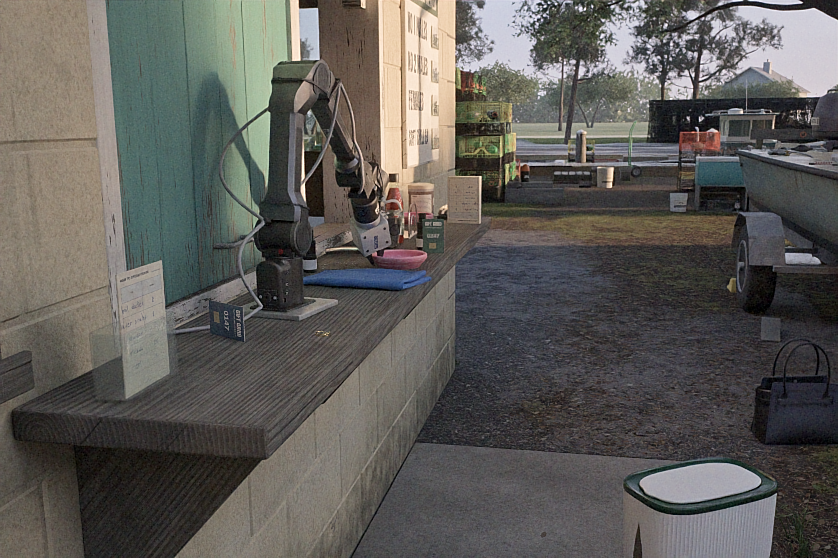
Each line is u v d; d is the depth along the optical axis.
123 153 1.206
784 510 2.681
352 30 2.581
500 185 12.605
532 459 3.101
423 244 2.071
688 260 7.428
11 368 0.842
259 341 1.255
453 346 4.166
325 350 1.202
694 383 3.975
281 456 1.844
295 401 0.992
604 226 9.842
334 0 2.575
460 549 2.454
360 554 2.431
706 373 4.129
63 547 1.078
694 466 2.002
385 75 2.646
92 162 1.116
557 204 12.452
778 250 5.080
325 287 1.660
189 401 0.987
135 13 1.226
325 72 1.462
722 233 9.154
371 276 1.719
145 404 0.978
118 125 1.191
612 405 3.679
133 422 0.934
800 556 2.387
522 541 2.498
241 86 1.603
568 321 5.219
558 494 2.809
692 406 3.657
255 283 1.674
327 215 2.713
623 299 5.843
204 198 1.461
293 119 1.406
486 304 5.722
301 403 1.010
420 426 3.388
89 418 0.946
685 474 1.958
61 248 1.056
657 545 1.825
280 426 0.943
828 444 3.213
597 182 15.509
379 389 2.704
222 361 1.151
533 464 3.056
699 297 5.886
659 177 18.020
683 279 6.551
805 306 5.577
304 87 1.415
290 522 1.914
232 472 1.048
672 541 1.805
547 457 3.118
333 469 2.230
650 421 3.480
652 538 1.833
